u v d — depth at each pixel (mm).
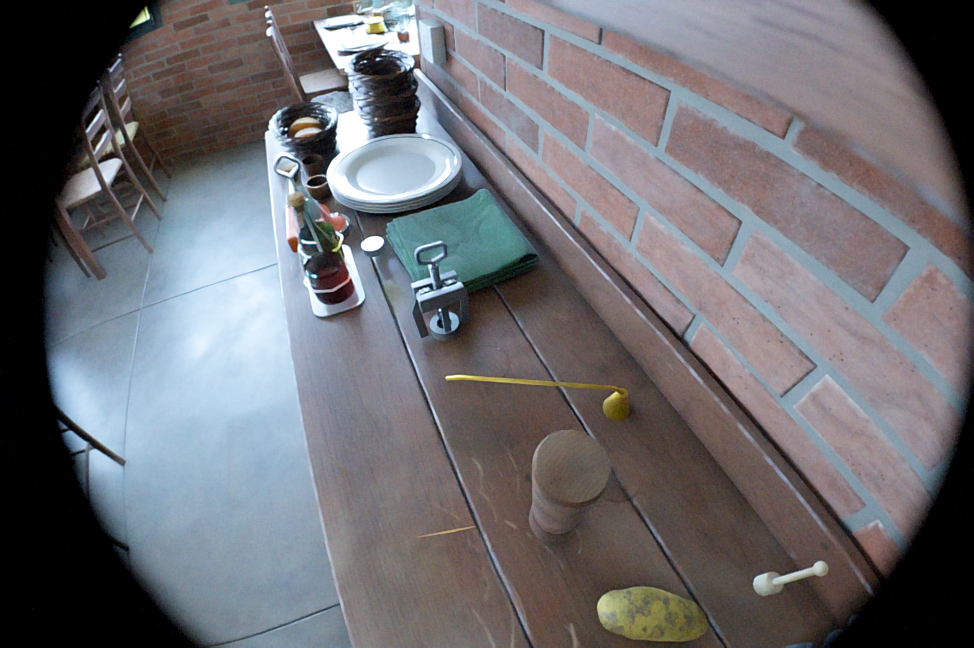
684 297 461
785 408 376
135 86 2249
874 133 69
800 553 367
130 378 1522
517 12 573
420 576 380
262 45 2504
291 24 2503
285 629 996
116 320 1729
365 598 364
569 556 394
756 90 90
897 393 267
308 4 2465
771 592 344
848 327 293
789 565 378
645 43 115
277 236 728
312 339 573
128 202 2409
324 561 1128
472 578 380
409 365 546
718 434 439
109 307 1784
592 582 377
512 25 593
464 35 765
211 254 2041
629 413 501
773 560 383
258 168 2630
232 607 1017
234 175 2578
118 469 1259
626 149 466
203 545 1127
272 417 1438
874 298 268
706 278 419
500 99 723
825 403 329
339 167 809
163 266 1981
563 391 522
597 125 499
